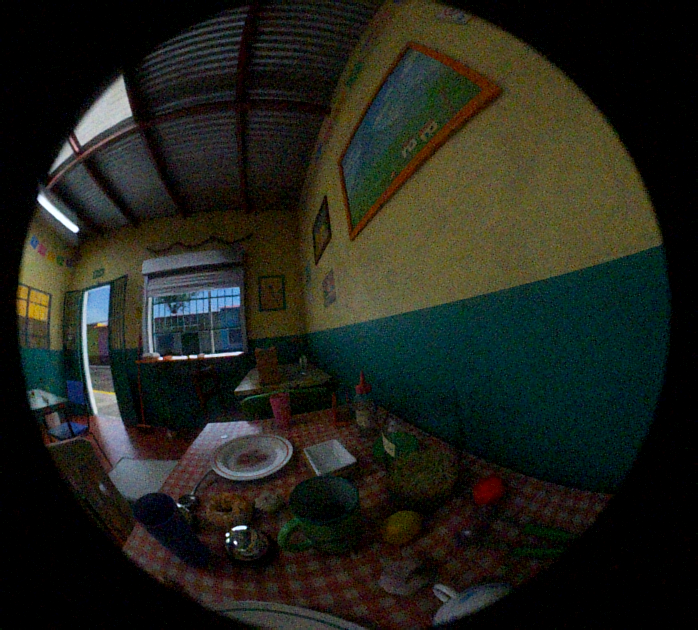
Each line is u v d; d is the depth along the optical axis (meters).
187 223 1.943
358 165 0.686
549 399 0.168
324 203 1.165
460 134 0.244
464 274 0.340
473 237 0.304
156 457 0.857
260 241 2.307
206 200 1.851
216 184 1.644
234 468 0.312
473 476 0.218
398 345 0.587
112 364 1.271
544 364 0.187
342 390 1.178
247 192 1.960
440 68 0.163
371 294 0.728
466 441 0.325
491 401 0.282
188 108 0.515
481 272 0.301
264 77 0.577
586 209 0.086
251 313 2.166
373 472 0.313
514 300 0.242
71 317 0.817
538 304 0.199
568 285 0.146
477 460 0.257
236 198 2.000
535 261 0.195
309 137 1.327
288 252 2.425
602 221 0.066
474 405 0.320
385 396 0.678
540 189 0.149
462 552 0.073
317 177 1.366
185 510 0.121
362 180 0.675
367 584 0.059
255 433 0.517
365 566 0.091
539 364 0.196
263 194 2.058
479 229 0.287
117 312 1.337
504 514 0.101
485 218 0.268
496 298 0.277
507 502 0.120
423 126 0.320
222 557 0.069
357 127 0.619
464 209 0.307
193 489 0.194
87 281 1.106
